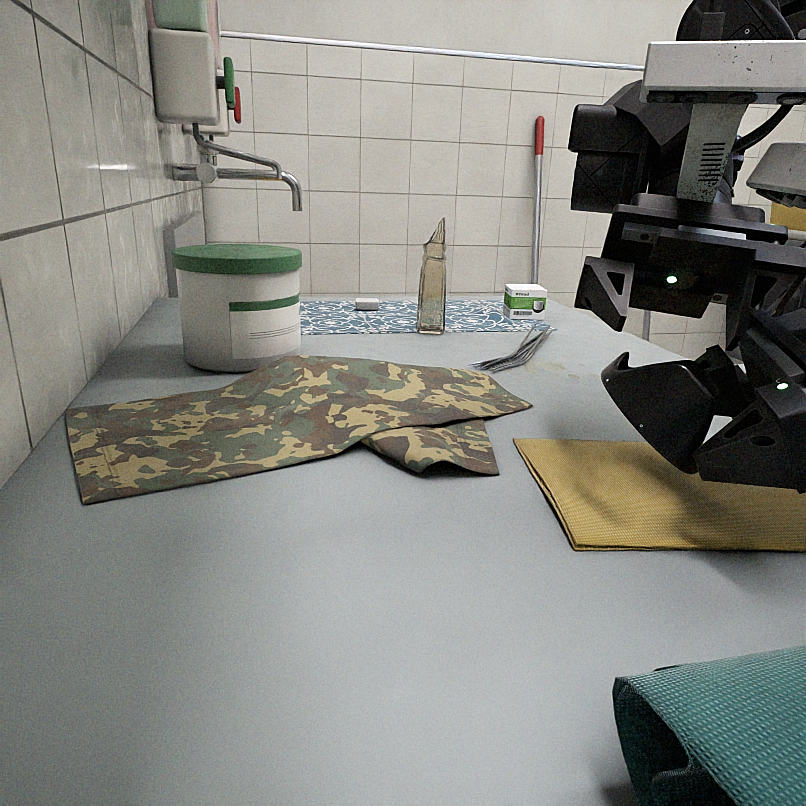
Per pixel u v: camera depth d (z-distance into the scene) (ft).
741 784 0.506
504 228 6.472
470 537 1.114
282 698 0.757
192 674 0.788
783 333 1.118
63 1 1.767
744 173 6.845
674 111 1.356
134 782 0.647
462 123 6.024
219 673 0.791
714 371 1.278
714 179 1.288
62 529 1.092
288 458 1.371
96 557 1.017
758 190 1.124
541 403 1.806
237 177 4.161
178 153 4.148
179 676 0.784
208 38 3.205
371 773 0.666
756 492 1.299
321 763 0.675
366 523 1.146
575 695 0.778
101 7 2.207
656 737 0.651
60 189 1.669
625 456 1.452
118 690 0.760
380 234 6.218
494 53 5.878
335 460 1.396
